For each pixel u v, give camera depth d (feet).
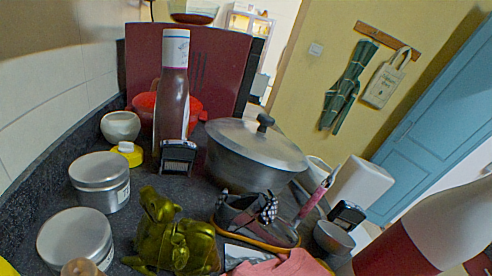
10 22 0.388
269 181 0.856
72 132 1.034
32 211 0.909
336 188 2.888
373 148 3.708
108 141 1.308
